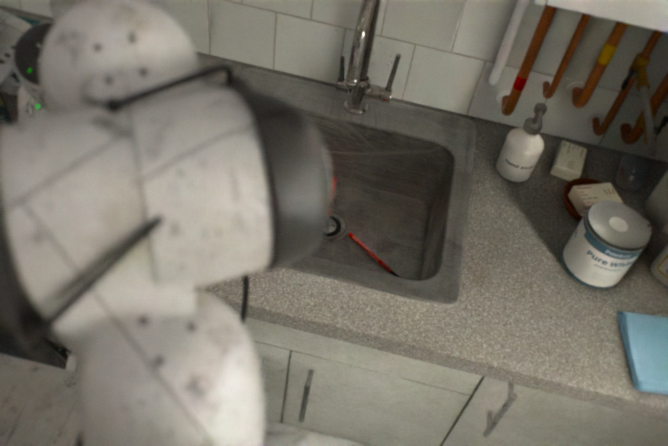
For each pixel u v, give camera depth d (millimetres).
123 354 328
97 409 325
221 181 335
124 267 328
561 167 1356
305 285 1115
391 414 1347
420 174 1466
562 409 1194
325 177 365
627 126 1389
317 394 1349
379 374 1236
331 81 1478
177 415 321
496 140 1428
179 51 402
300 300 1094
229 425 343
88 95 382
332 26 1374
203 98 366
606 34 1264
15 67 654
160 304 341
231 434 348
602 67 1231
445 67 1391
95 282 319
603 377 1072
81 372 338
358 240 1402
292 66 1470
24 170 313
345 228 1429
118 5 390
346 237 1415
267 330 1202
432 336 1082
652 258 1259
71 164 317
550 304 1156
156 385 321
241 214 341
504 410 1150
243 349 352
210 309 356
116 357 328
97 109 348
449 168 1393
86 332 336
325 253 1379
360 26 1082
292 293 1101
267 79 1460
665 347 1115
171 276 344
